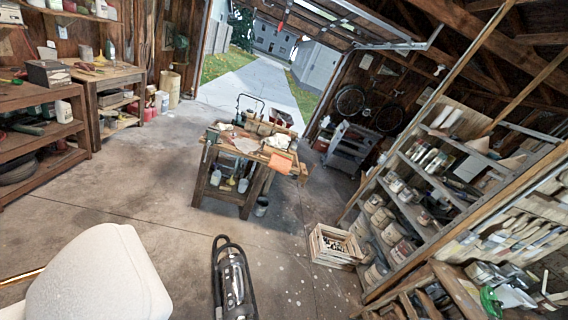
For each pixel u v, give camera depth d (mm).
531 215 1131
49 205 1488
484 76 3155
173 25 3501
